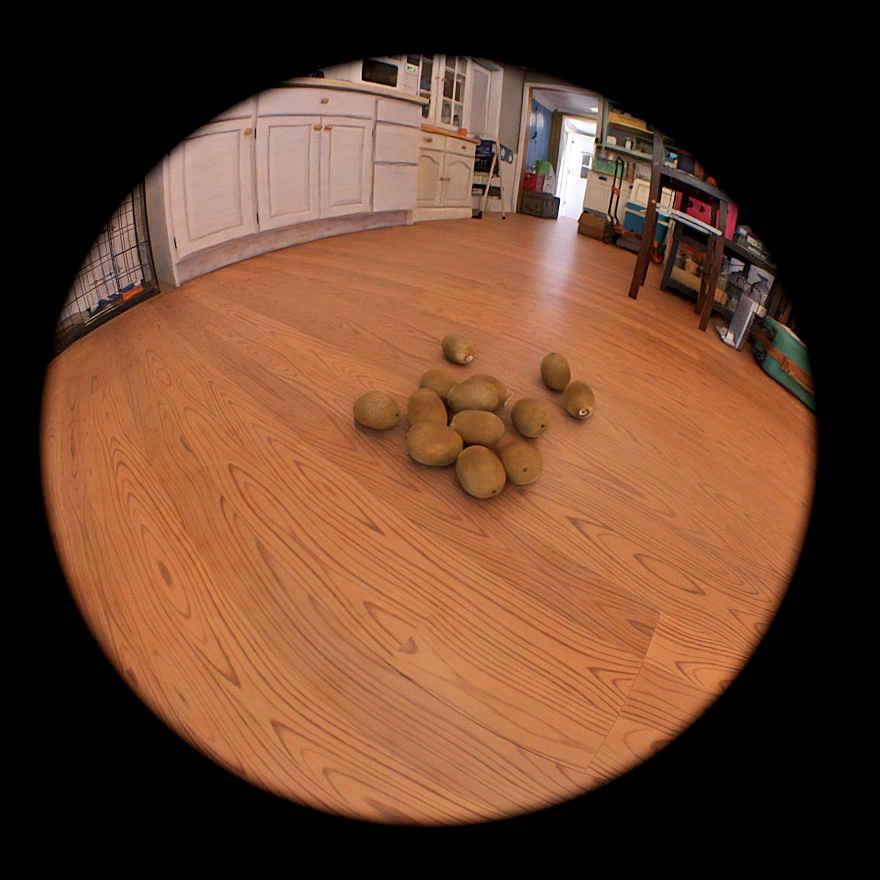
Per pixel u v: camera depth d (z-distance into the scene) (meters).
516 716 0.207
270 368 0.550
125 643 0.194
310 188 1.200
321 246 1.334
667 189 2.172
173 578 0.264
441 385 0.461
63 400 0.467
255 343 0.619
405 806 0.142
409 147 1.436
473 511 0.363
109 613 0.209
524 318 0.771
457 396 0.430
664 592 0.285
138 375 0.535
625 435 0.475
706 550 0.320
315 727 0.190
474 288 0.911
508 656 0.249
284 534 0.325
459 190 2.194
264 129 0.822
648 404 0.546
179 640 0.219
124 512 0.307
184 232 0.872
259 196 1.037
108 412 0.444
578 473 0.412
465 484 0.360
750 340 0.960
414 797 0.149
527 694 0.221
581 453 0.439
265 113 0.764
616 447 0.453
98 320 0.781
